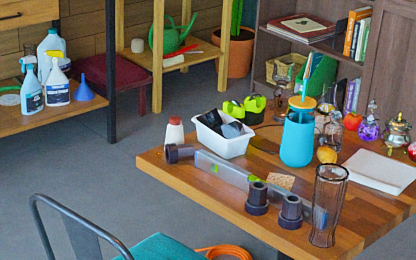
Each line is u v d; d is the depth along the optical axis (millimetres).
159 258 2024
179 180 2023
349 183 2052
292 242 1786
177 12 4465
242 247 3003
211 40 4764
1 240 2965
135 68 3908
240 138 2108
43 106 3528
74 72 3972
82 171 3483
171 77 4553
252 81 4368
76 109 3516
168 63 4037
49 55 3421
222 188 1994
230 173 2002
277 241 1813
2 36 3714
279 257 2294
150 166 2101
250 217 1874
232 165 2006
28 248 2926
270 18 4250
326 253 1752
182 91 4371
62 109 3509
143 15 4291
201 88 4425
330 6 4164
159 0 3773
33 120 3390
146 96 4282
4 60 3776
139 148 3714
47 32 3887
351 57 3809
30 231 3030
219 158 2038
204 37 4709
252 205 1878
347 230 1844
